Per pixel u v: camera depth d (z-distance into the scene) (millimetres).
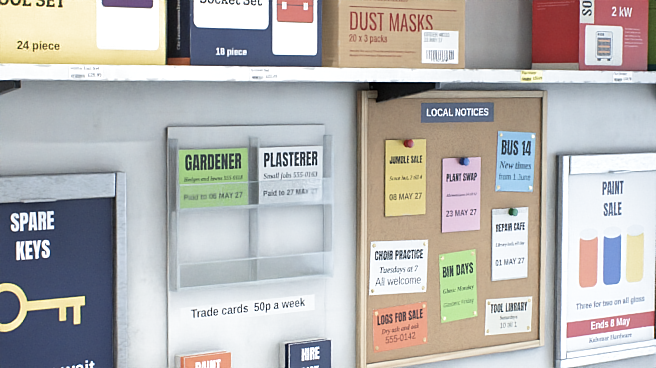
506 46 3163
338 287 2924
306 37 2589
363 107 2915
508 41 3166
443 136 3053
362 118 2915
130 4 2387
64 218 2540
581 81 2989
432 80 2749
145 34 2407
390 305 2991
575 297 3316
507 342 3196
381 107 2949
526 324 3226
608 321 3386
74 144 2557
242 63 2510
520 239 3199
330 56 2662
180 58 2469
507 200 3173
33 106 2507
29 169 2509
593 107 3335
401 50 2730
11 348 2493
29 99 2502
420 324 3041
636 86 3418
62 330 2549
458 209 3085
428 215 3039
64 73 2294
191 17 2443
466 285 3113
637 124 3427
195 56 2452
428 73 2743
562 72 2955
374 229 2955
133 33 2393
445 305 3080
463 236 3101
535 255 3233
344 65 2652
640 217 3433
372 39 2687
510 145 3168
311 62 2599
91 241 2574
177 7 2471
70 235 2549
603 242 3361
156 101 2651
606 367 3408
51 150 2532
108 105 2593
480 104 3110
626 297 3418
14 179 2467
